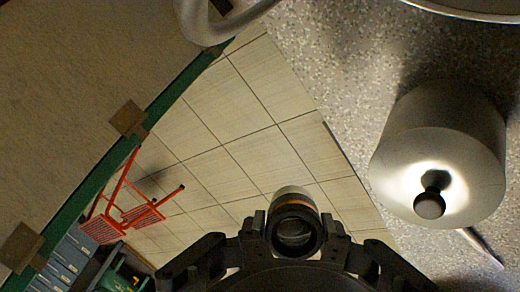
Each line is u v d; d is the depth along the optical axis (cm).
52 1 70.0
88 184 79.6
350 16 23.3
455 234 36.6
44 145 72.2
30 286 281.0
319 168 157.8
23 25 66.5
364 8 22.4
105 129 81.3
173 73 93.2
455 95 21.8
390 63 25.1
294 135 148.1
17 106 67.7
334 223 24.3
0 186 66.7
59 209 75.9
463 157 20.8
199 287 18.3
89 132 78.8
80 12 74.7
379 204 38.4
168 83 92.3
